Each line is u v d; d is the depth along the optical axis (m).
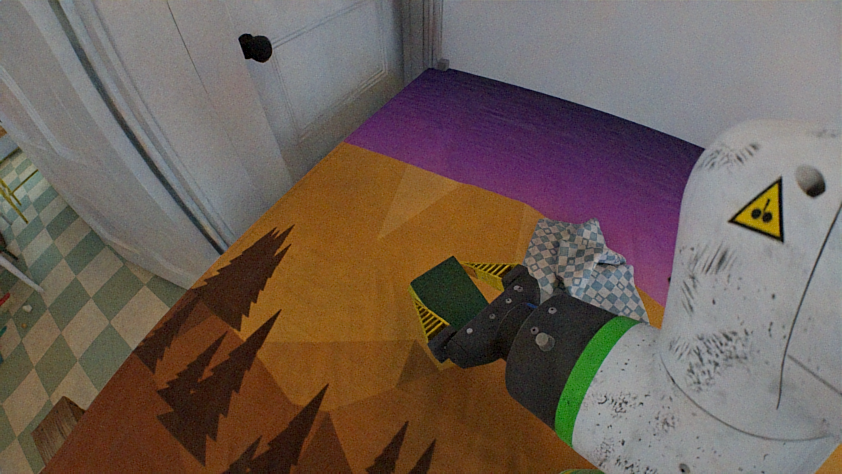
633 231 0.574
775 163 0.084
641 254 0.542
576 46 0.752
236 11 0.565
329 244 0.548
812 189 0.068
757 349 0.085
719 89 0.642
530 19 0.759
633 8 0.628
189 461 0.334
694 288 0.113
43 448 0.650
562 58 0.791
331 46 0.858
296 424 0.374
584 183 0.653
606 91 0.794
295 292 0.490
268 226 0.570
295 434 0.367
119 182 0.611
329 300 0.483
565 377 0.192
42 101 0.488
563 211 0.602
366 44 0.988
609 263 0.513
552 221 0.576
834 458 0.293
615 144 0.743
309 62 0.812
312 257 0.531
